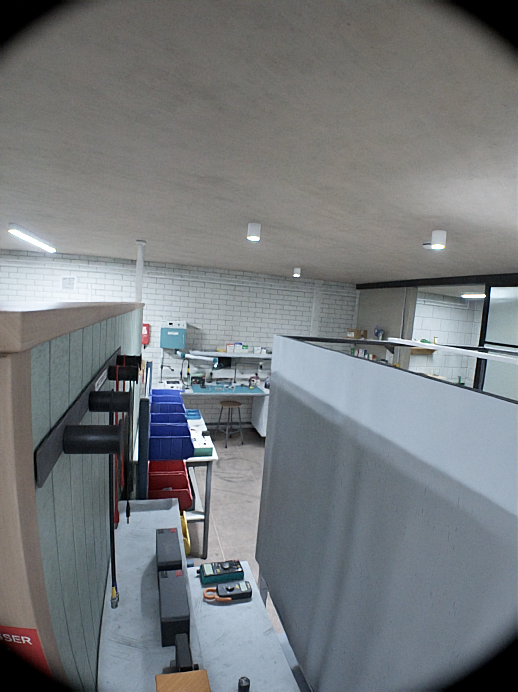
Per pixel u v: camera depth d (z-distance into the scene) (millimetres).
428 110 799
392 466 699
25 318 271
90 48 645
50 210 2089
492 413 485
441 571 544
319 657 923
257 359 5249
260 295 5144
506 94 666
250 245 2920
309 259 3425
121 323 1241
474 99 716
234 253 3415
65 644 407
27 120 951
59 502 440
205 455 2399
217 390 4542
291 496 1216
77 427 448
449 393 567
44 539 367
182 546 1063
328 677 838
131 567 942
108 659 638
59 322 377
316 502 1020
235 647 1030
